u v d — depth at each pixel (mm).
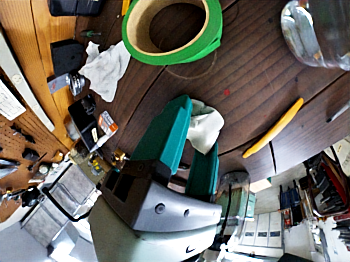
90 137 325
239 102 96
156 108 153
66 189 523
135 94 156
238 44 61
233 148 134
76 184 687
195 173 102
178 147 58
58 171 528
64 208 364
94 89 167
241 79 82
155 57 74
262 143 98
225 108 108
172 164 51
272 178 1086
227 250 121
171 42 90
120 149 324
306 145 50
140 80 137
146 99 152
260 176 130
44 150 253
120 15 76
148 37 92
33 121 134
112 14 75
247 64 69
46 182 312
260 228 1615
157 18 73
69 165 784
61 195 435
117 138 283
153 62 78
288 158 80
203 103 117
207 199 72
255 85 76
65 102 329
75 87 188
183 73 108
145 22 73
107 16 79
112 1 56
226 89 96
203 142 109
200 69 97
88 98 229
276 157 95
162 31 84
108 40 113
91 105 232
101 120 226
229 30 56
